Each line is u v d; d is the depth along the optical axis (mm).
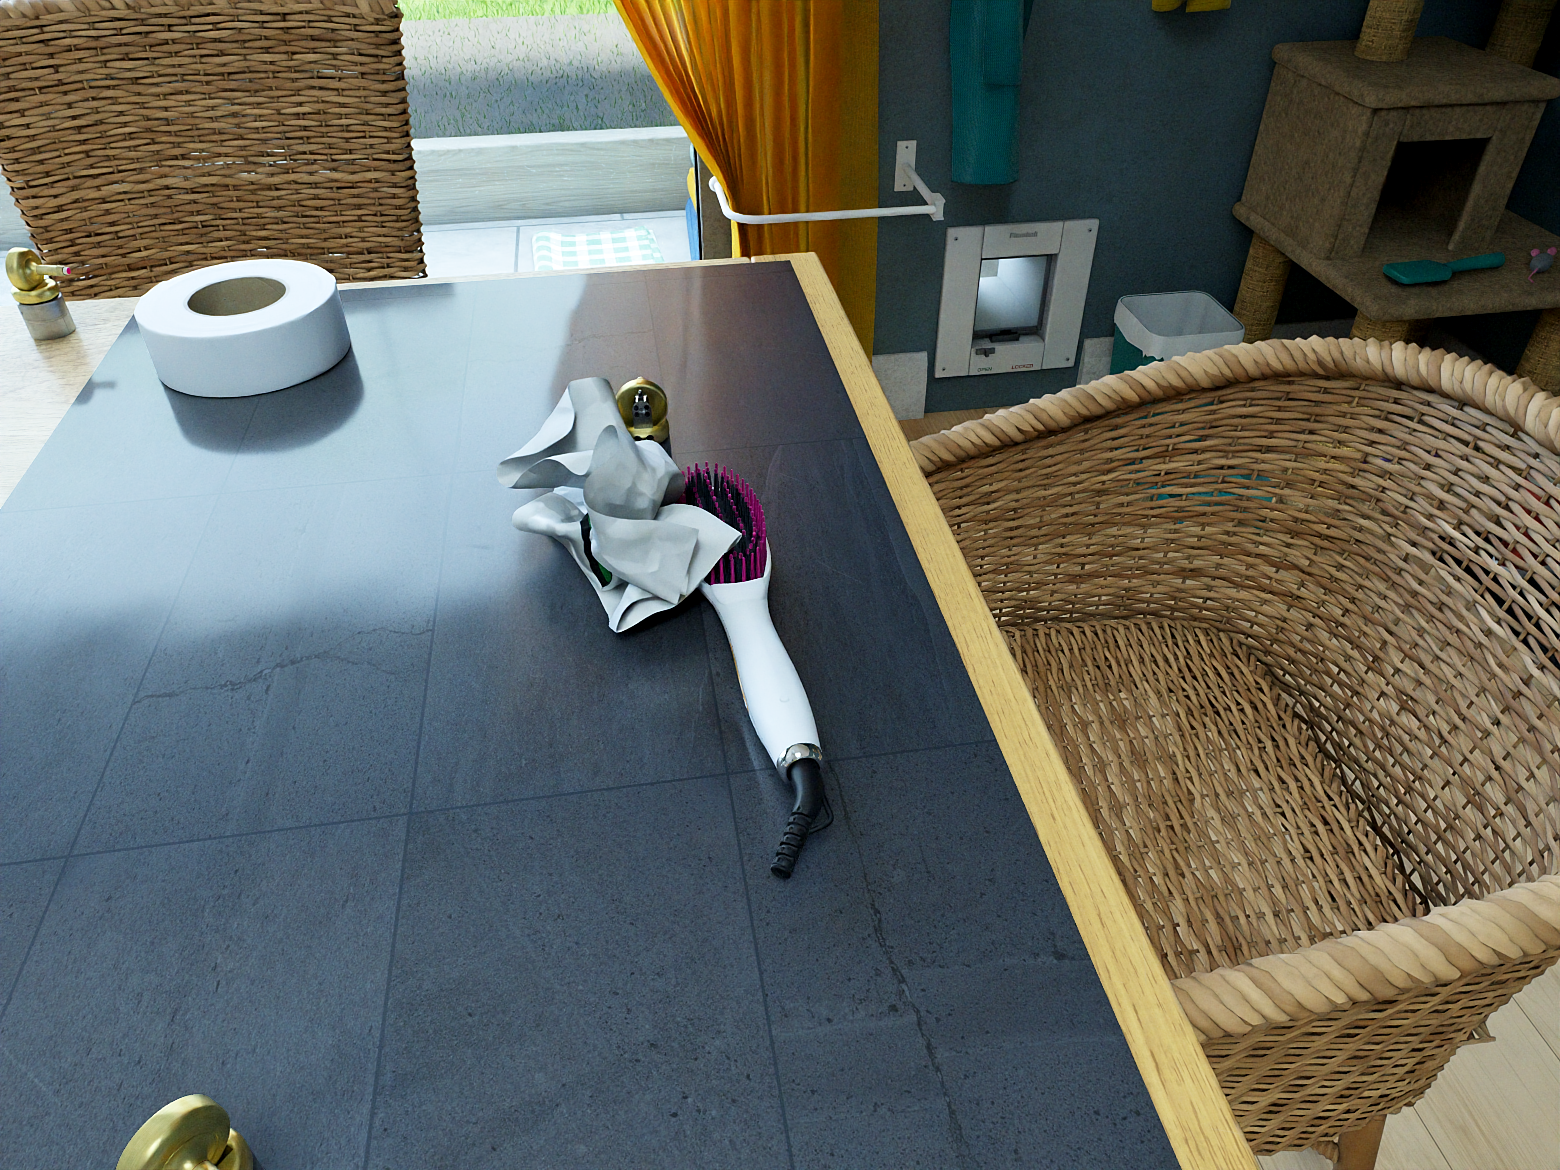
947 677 639
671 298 1046
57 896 522
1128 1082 451
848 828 553
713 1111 442
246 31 1234
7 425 866
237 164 1289
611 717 614
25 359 953
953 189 2071
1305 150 1925
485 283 1073
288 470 812
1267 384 1024
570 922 510
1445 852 902
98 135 1245
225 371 882
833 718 613
